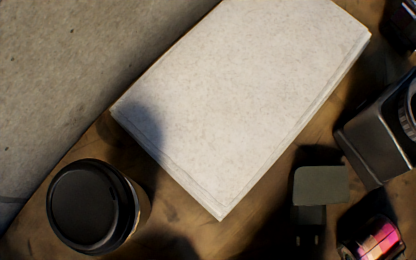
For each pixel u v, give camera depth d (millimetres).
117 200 173
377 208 263
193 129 270
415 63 294
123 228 177
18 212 295
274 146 262
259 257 262
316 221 246
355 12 313
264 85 275
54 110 242
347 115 276
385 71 294
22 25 152
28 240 277
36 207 285
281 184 276
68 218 176
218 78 279
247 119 269
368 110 215
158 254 268
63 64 212
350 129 249
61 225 176
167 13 276
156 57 324
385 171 227
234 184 257
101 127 299
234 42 286
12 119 201
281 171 279
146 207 238
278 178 277
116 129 298
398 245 217
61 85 228
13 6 136
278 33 286
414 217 256
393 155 205
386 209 261
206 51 286
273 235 266
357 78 294
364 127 226
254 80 276
